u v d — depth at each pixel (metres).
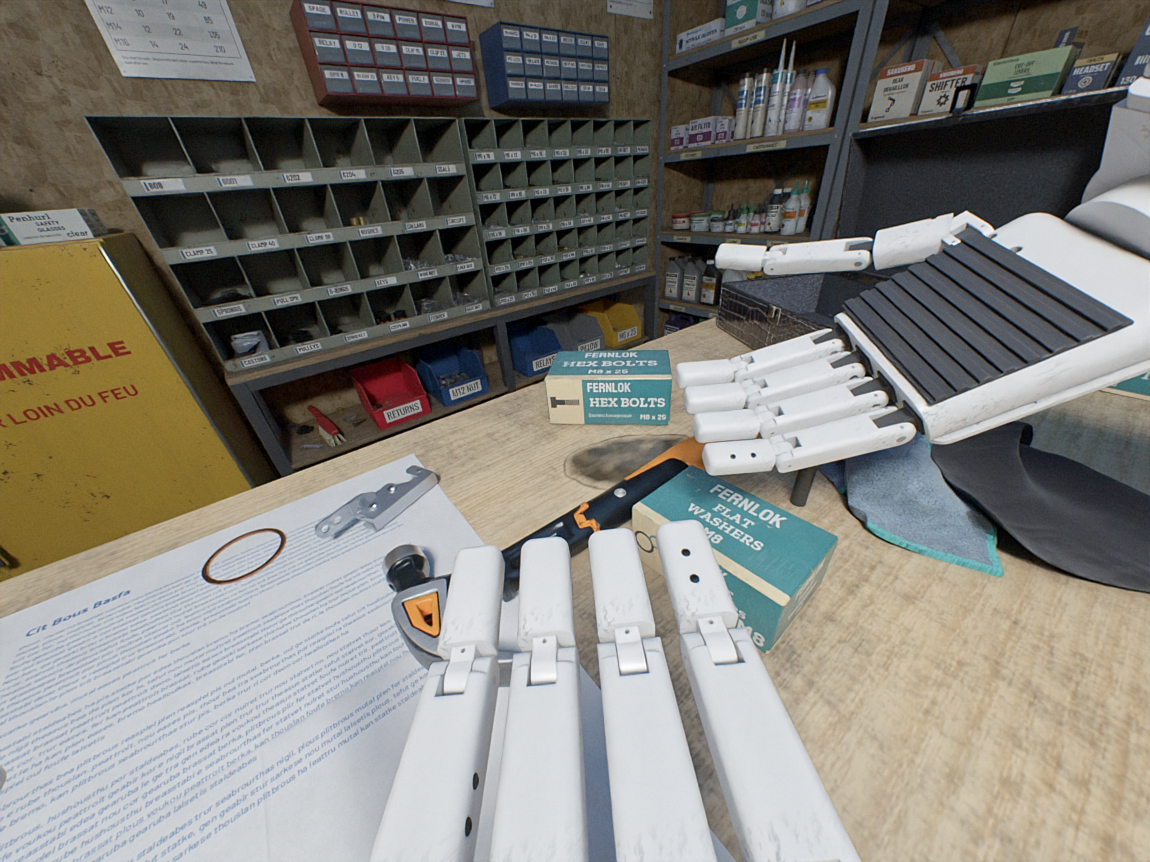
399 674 0.226
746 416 0.197
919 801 0.166
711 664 0.085
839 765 0.178
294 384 1.570
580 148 1.590
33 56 0.976
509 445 0.419
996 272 0.166
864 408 0.186
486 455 0.406
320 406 1.656
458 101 1.438
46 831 0.178
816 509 0.310
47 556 0.994
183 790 0.187
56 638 0.262
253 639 0.251
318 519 0.342
